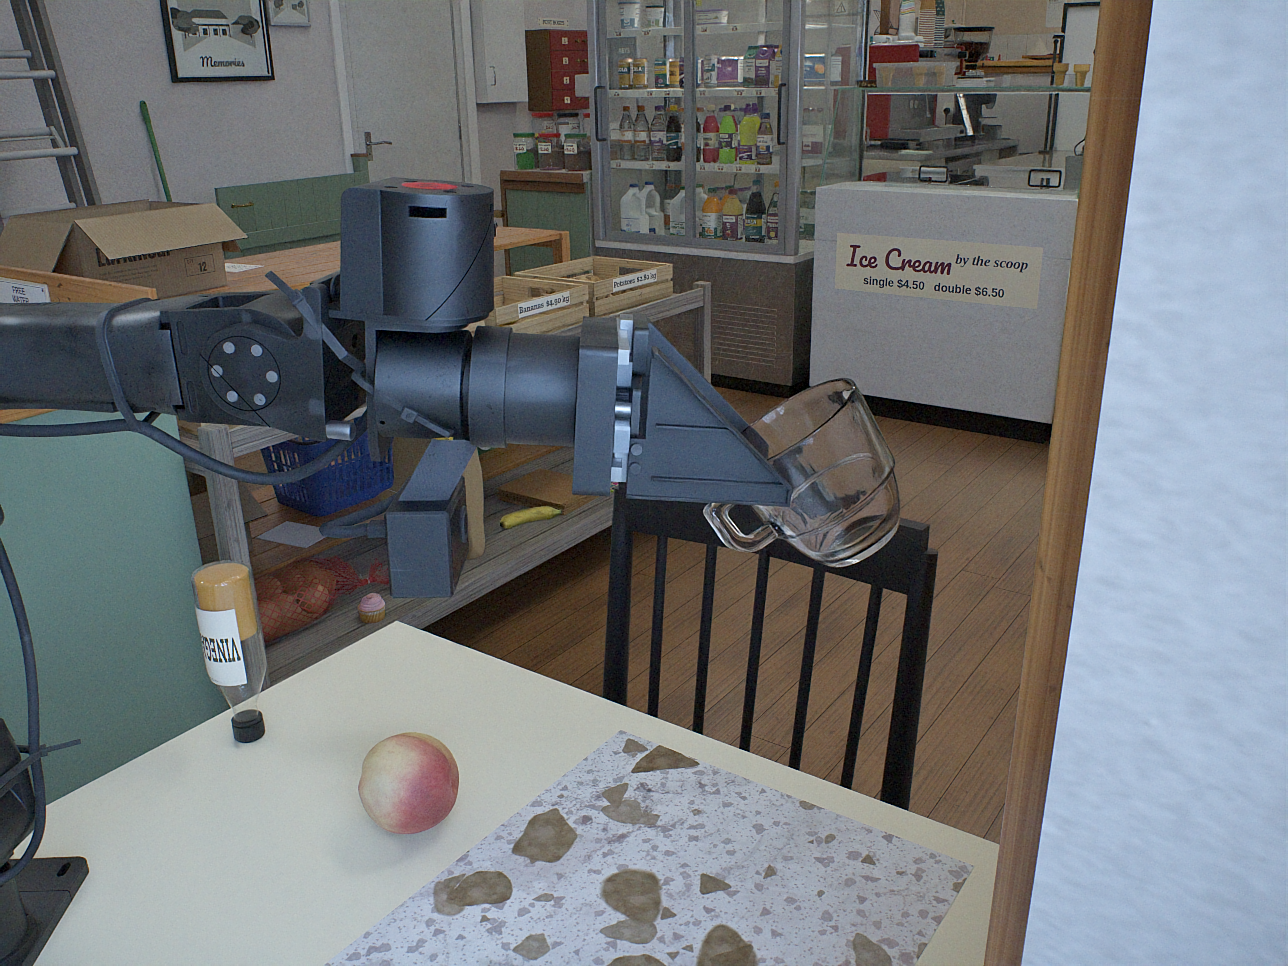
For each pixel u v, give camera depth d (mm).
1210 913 381
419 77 5938
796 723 1220
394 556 534
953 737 2257
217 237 2450
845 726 2305
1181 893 386
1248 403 325
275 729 1006
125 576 1886
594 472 507
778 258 4422
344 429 517
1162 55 311
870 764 2175
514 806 893
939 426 4248
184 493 1951
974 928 753
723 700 2411
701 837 851
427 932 760
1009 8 11939
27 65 4264
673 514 1255
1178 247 324
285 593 2373
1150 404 342
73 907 787
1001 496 3536
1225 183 311
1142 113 318
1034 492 3564
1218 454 335
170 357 524
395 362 515
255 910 783
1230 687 354
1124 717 379
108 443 1813
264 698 1057
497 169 6575
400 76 5828
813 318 4391
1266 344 318
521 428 526
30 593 1750
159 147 4789
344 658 1129
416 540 532
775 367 4596
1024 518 3358
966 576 2979
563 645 2660
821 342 4403
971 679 2472
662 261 4767
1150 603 361
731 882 802
